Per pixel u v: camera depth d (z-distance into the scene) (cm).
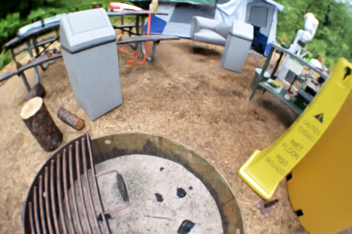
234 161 97.3
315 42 747.3
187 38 365.7
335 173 42.8
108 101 110.3
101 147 60.5
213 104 146.2
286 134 62.5
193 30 227.9
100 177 60.1
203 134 113.7
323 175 51.2
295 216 62.5
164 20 337.6
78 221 27.8
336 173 42.0
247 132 121.8
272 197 75.8
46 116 67.9
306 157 72.8
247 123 131.3
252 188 80.1
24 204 22.6
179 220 51.8
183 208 56.3
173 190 62.9
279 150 65.0
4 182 41.8
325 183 47.9
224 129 121.0
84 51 71.4
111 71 98.3
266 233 56.8
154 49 179.8
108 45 84.1
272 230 57.8
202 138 110.4
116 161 68.7
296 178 74.5
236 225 40.2
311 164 64.6
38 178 32.3
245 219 65.2
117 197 54.9
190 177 68.6
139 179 62.7
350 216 23.9
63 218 26.6
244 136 117.6
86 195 51.8
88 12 68.4
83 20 66.4
